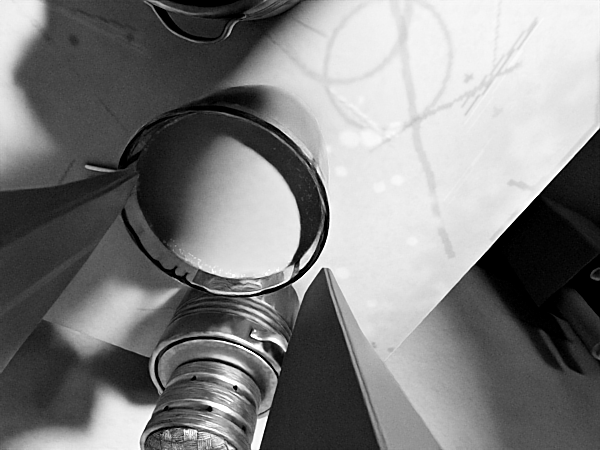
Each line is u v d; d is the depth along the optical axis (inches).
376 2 7.77
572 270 36.45
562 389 33.19
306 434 3.00
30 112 9.67
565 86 8.30
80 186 2.87
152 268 12.11
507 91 8.45
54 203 2.50
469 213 10.12
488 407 26.89
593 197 45.74
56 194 2.61
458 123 8.91
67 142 10.03
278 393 3.78
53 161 10.36
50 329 17.56
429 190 9.87
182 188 5.55
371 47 8.22
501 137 9.00
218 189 5.50
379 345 13.08
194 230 5.93
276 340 9.19
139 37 8.51
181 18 8.23
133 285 12.58
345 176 9.86
